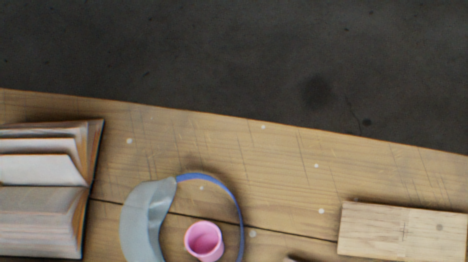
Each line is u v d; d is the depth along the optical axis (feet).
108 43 6.746
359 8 6.897
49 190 3.047
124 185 3.203
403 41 6.800
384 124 6.545
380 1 6.928
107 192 3.191
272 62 6.702
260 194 3.204
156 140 3.268
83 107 3.311
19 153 2.974
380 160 3.263
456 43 6.811
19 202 2.946
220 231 3.154
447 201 3.217
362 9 6.895
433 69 6.721
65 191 3.040
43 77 6.633
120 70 6.659
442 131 6.541
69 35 6.774
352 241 3.086
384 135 6.515
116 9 6.864
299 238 3.154
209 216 3.171
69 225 2.938
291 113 6.555
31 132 2.990
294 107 6.573
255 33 6.792
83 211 3.113
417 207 3.205
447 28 6.857
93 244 3.123
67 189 3.064
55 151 2.969
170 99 6.575
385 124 6.545
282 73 6.670
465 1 6.958
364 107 6.588
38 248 3.029
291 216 3.179
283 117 6.542
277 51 6.738
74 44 6.743
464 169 3.261
